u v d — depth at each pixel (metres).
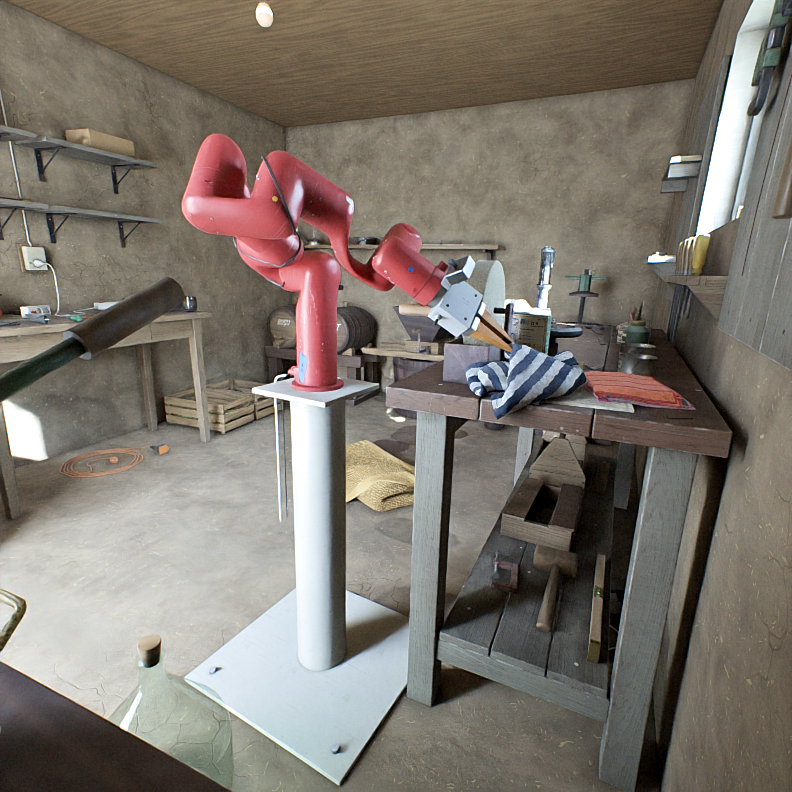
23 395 2.568
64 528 2.018
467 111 3.506
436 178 3.704
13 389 0.356
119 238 2.925
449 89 3.167
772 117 0.848
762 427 0.718
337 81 3.082
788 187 0.566
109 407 3.007
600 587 1.288
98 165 2.764
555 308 3.563
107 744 0.650
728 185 1.647
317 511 1.192
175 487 2.399
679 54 2.636
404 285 0.914
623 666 0.995
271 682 1.283
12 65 2.358
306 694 1.249
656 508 0.896
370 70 2.898
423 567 1.145
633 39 2.472
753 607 0.652
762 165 0.860
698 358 1.305
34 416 2.629
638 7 2.182
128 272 3.005
